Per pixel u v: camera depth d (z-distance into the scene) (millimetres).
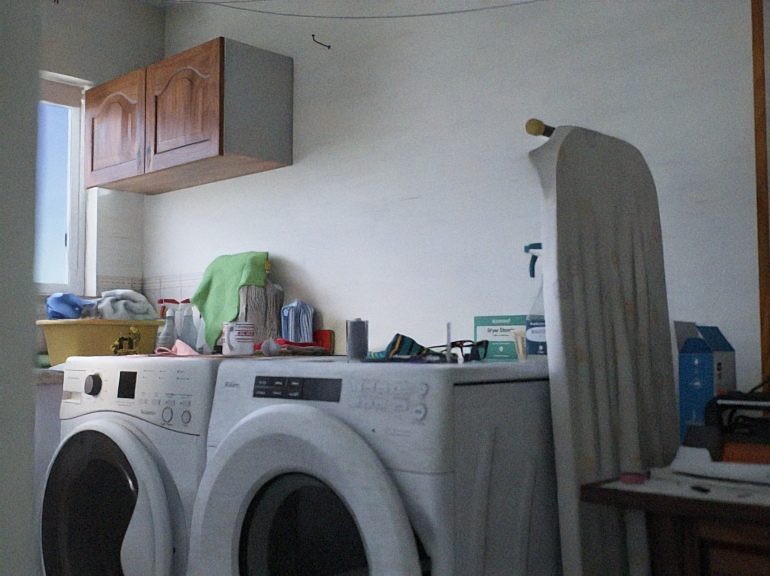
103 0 3565
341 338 2942
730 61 2079
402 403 1606
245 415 1909
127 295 3174
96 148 3487
